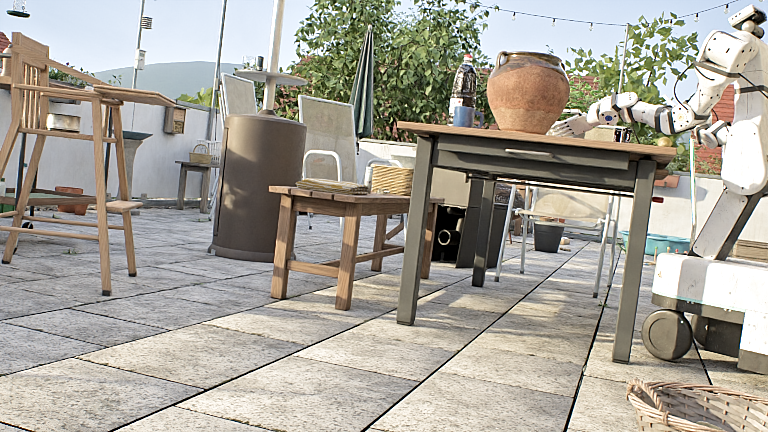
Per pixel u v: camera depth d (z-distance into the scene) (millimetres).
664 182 9252
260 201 4060
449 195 4915
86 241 4070
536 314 3411
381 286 3712
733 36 2566
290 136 4103
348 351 2302
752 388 2406
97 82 2667
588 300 4075
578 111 3061
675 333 2659
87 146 5999
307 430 1570
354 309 3011
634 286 2544
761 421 1671
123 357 1941
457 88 3007
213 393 1740
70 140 5808
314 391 1851
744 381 2504
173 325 2369
